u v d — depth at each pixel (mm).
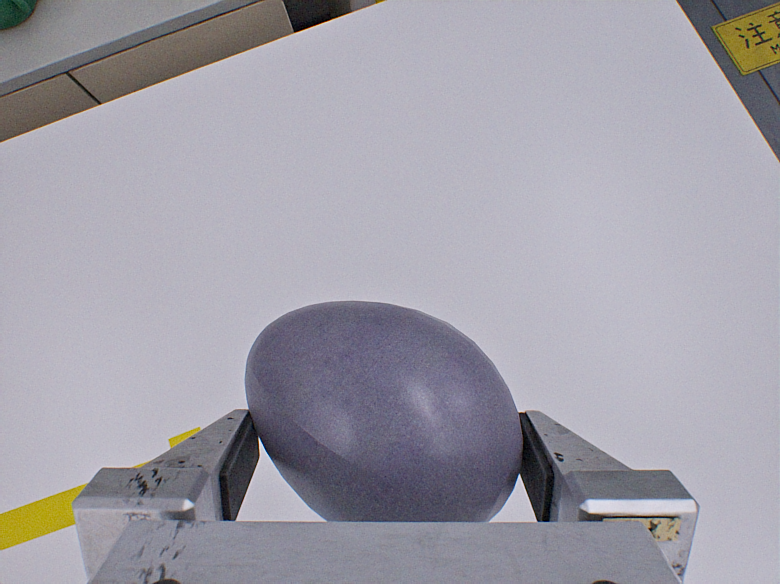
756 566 358
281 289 433
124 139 480
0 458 414
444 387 116
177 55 702
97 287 445
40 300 446
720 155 435
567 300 414
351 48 487
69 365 429
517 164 446
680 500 98
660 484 102
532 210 435
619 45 468
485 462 115
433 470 111
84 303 442
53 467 409
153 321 434
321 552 83
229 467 118
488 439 116
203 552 83
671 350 399
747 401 386
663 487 102
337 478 114
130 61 683
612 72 462
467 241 432
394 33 488
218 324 429
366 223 442
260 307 430
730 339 398
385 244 436
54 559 392
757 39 1422
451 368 120
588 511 97
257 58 492
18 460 413
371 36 489
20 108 688
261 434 131
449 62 476
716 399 388
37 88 669
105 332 434
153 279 443
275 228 447
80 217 463
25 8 617
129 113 487
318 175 457
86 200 467
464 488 113
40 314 443
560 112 456
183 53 702
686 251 417
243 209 454
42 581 388
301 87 480
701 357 396
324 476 115
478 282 423
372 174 453
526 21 481
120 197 465
